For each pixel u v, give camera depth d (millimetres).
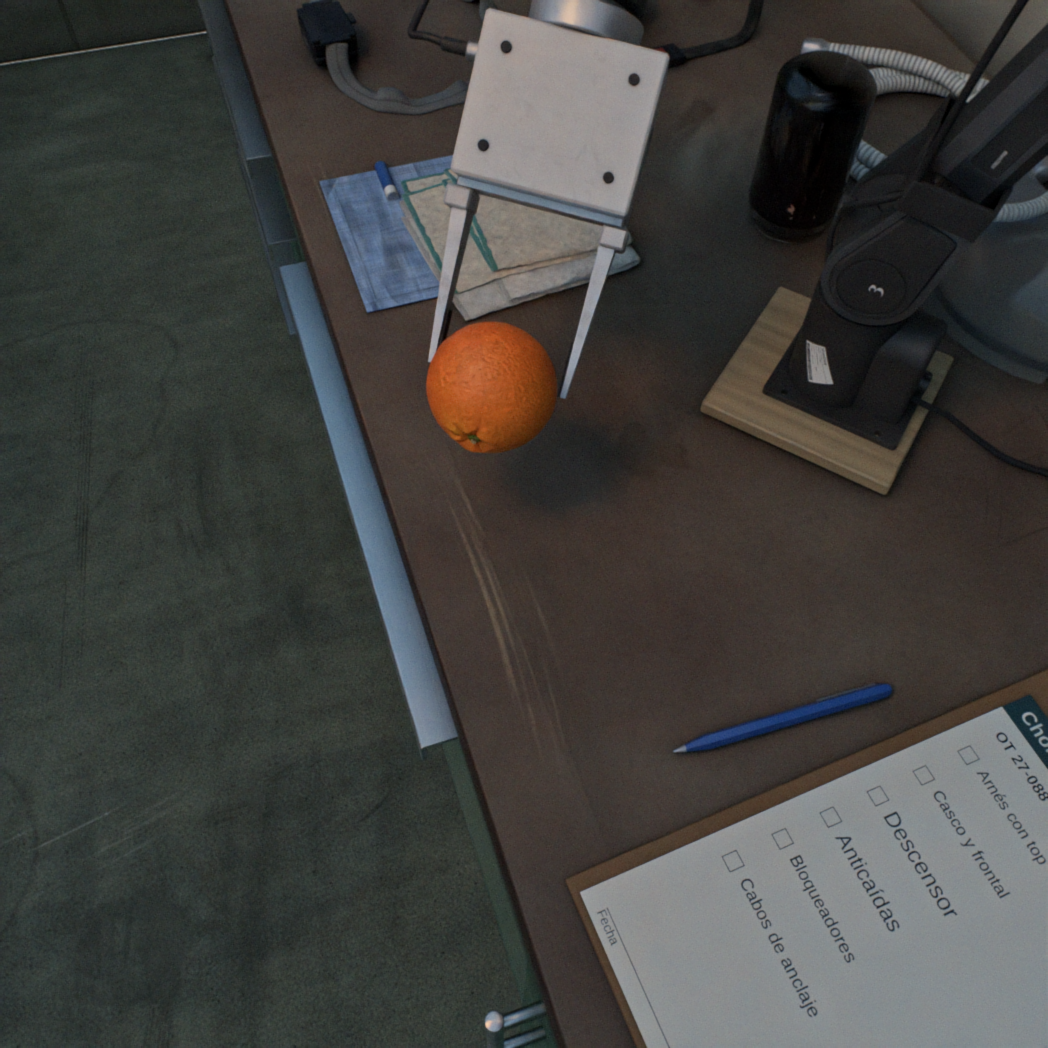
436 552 648
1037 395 737
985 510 678
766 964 511
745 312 776
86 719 1474
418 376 730
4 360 1854
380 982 1288
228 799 1414
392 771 1443
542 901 530
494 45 528
